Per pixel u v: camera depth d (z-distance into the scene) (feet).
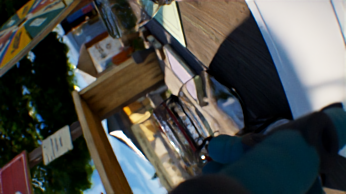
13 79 18.456
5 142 16.708
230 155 0.313
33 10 2.774
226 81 0.944
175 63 1.407
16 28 2.577
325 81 0.292
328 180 0.554
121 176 1.708
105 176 1.376
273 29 0.347
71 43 59.521
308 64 0.312
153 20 1.461
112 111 2.390
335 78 0.267
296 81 0.365
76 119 24.829
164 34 1.406
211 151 0.331
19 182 1.982
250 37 0.601
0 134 16.237
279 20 0.319
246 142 0.302
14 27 2.668
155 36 1.639
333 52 0.246
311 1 0.234
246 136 0.320
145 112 38.248
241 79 0.805
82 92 1.959
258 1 0.339
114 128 28.340
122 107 2.426
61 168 23.064
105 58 45.810
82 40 61.113
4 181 2.038
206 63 1.040
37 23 2.283
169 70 1.915
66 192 22.486
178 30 1.092
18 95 18.477
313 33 0.266
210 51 0.918
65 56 29.329
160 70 2.255
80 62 37.479
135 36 1.780
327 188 0.575
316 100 0.335
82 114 1.750
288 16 0.295
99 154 1.515
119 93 2.183
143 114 38.172
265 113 0.771
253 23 0.549
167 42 1.453
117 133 28.348
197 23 0.869
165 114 0.877
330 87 0.286
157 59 2.136
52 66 23.766
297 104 0.399
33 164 2.257
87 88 1.970
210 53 0.930
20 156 2.203
